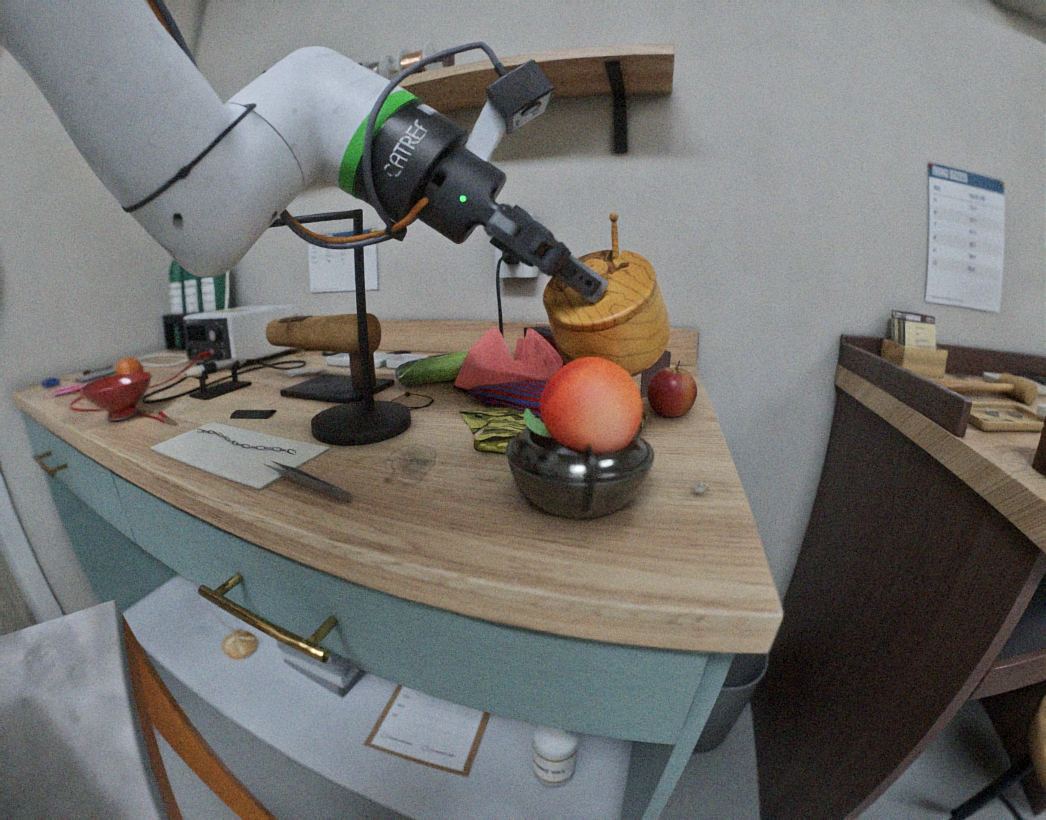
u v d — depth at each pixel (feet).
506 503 1.071
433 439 1.482
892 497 1.595
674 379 1.611
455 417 1.708
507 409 1.749
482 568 0.817
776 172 2.206
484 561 0.840
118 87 0.472
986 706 1.869
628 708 0.827
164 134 0.595
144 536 1.369
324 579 0.986
